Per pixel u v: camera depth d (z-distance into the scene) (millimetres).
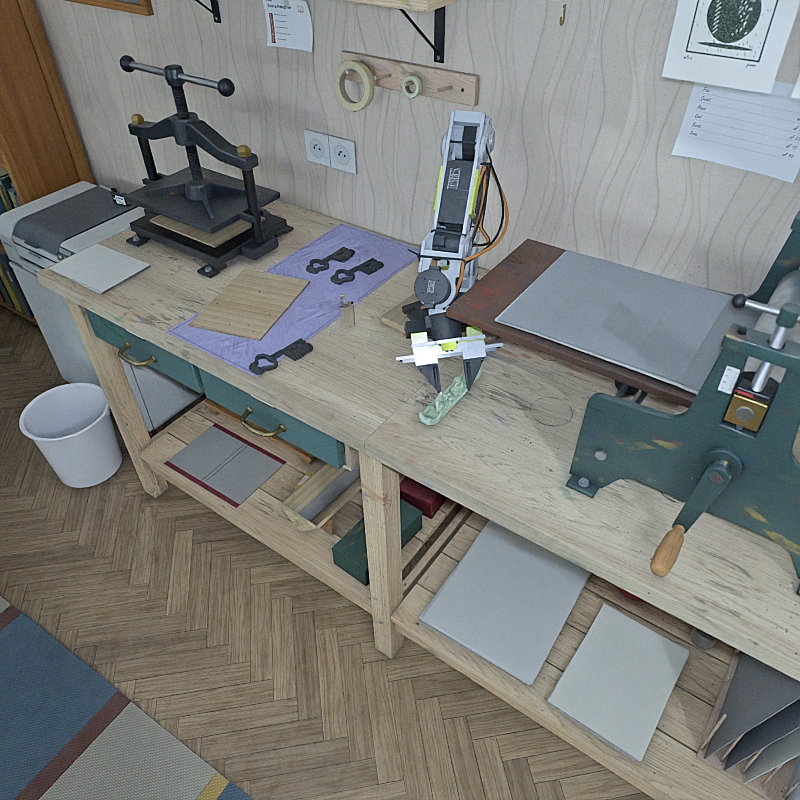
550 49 1282
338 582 1741
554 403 1287
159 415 2409
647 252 1394
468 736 1659
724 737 1349
